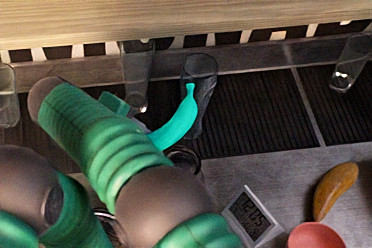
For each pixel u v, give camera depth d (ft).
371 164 4.247
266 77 4.683
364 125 4.439
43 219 1.559
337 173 3.992
